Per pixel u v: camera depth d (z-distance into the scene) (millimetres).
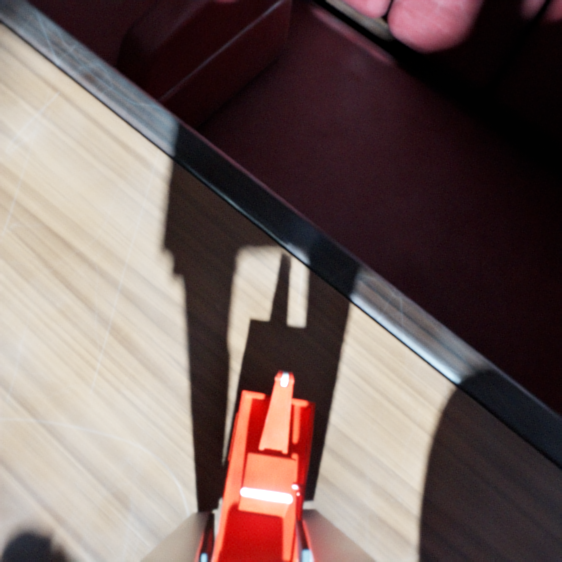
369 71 674
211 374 203
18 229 217
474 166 633
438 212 601
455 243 587
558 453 206
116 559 175
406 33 657
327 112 640
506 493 198
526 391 215
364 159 618
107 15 541
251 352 208
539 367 540
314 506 189
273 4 572
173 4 466
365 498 192
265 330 212
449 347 218
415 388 210
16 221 219
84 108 245
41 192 225
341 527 187
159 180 234
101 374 198
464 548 189
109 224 223
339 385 207
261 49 609
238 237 228
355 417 203
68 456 186
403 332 219
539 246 599
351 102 650
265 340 211
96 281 212
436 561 186
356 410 204
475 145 646
